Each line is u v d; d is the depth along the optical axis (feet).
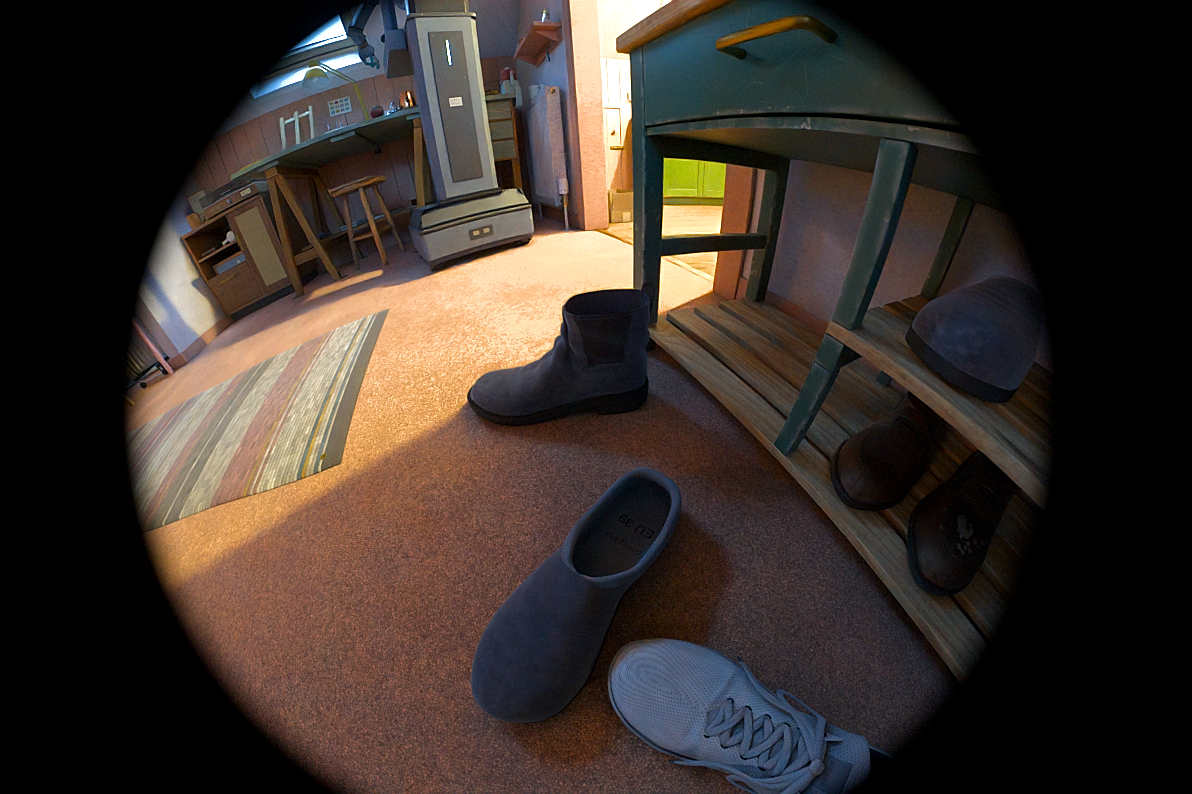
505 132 4.091
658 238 1.347
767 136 0.683
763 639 0.686
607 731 0.550
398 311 2.656
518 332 2.065
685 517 1.029
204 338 3.463
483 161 3.024
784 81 0.432
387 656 0.671
